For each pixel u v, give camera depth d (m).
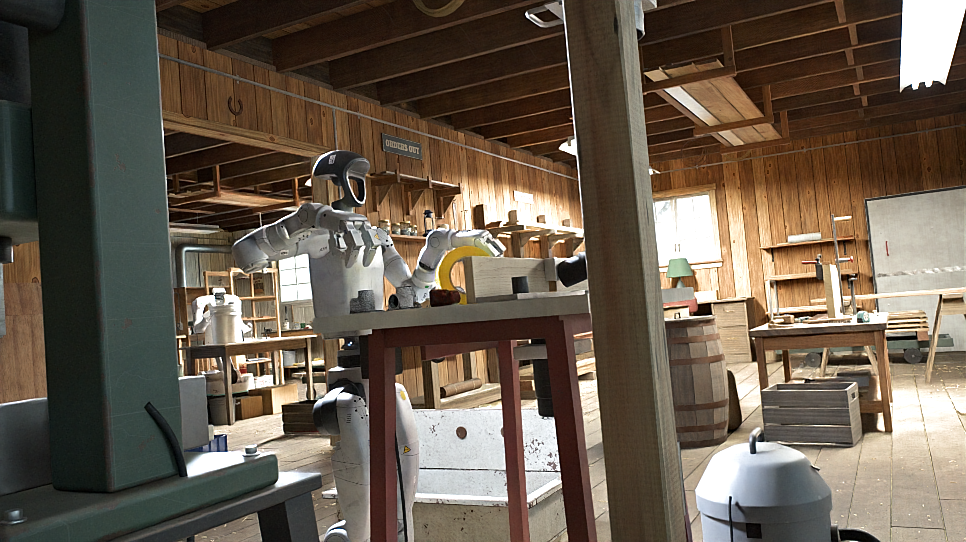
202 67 4.701
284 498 0.776
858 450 4.042
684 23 5.237
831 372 7.487
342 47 5.052
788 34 5.502
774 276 9.559
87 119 0.661
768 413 4.365
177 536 0.660
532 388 7.309
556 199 9.612
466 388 6.280
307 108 5.568
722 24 5.121
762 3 5.005
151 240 0.703
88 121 0.661
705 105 6.164
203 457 0.794
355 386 1.934
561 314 1.357
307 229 1.679
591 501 1.432
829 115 8.723
